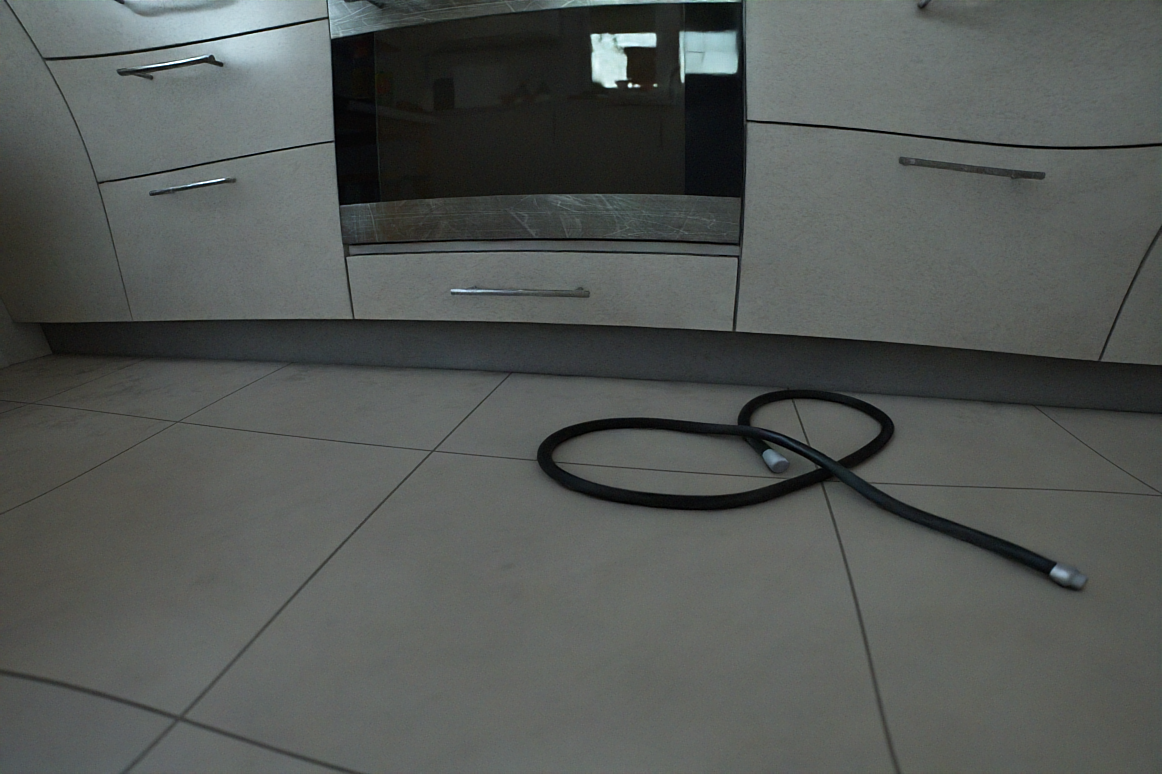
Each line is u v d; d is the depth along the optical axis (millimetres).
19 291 1079
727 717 315
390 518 552
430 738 301
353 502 579
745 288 780
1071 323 686
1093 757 268
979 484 580
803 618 403
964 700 304
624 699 336
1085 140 577
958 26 550
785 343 865
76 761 271
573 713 325
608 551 502
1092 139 575
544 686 349
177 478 614
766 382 901
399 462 668
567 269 819
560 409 824
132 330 1130
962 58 564
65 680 320
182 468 639
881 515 537
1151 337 667
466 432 750
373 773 272
